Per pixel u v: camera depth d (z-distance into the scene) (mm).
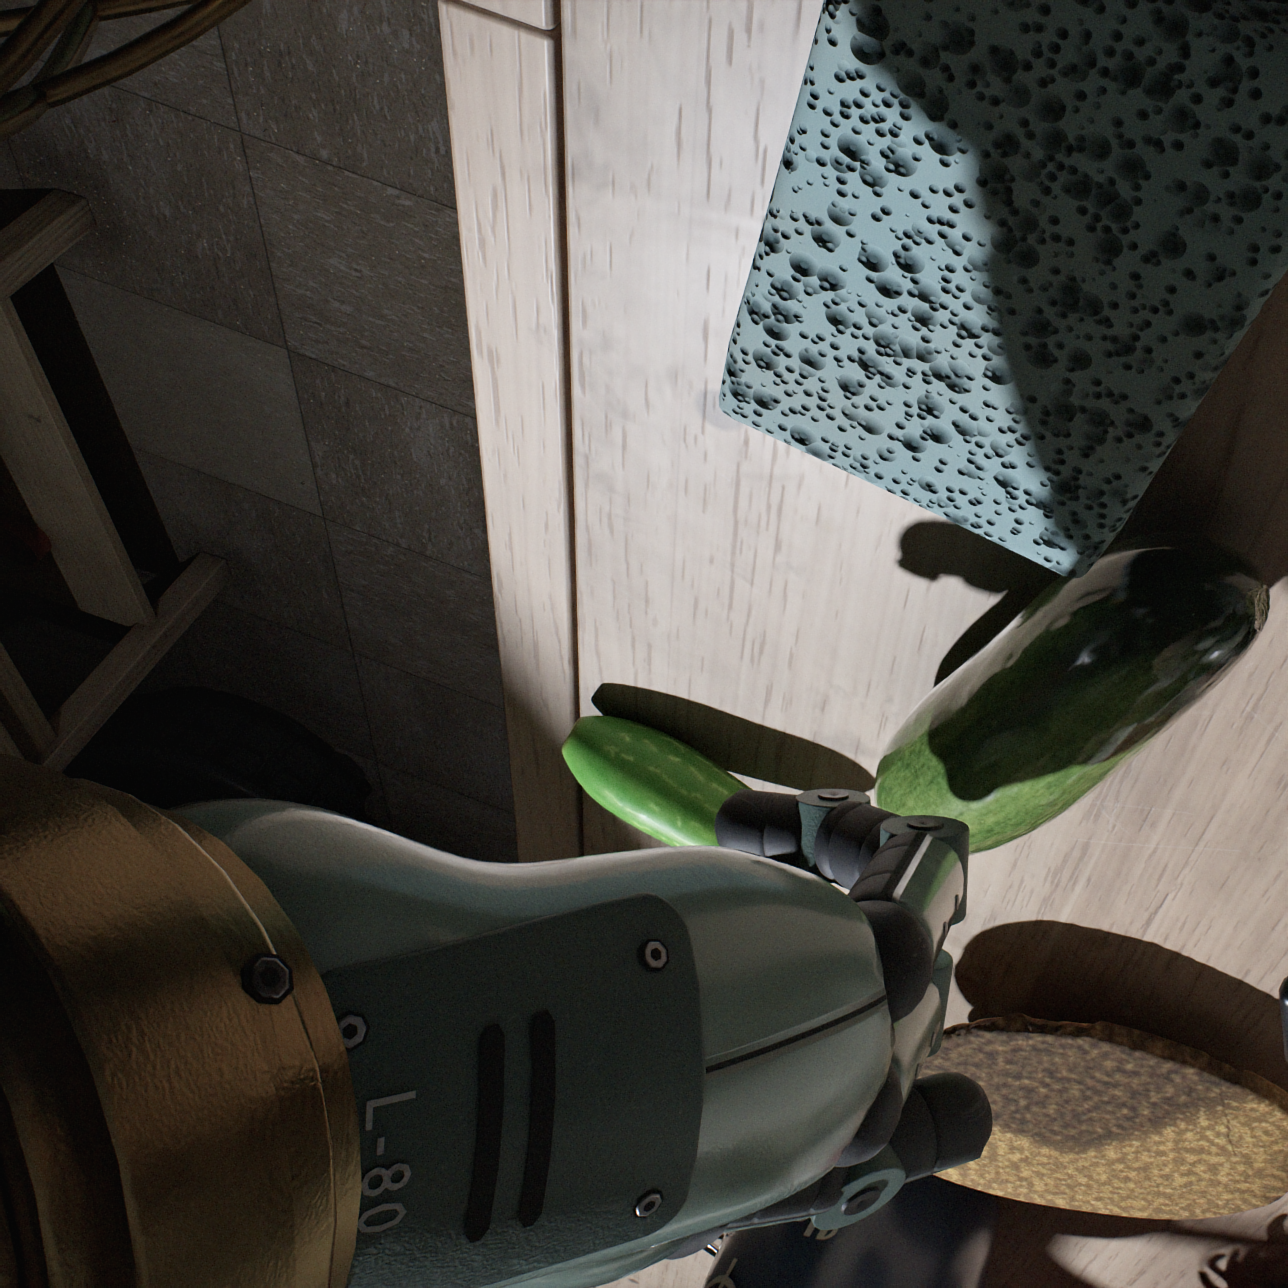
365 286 1632
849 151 171
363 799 2423
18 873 103
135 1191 97
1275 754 268
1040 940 338
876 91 165
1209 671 217
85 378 1904
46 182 1664
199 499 2024
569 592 300
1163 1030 350
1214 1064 323
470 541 1910
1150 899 313
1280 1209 401
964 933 345
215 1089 103
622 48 203
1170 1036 351
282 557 2065
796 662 290
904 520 253
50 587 2022
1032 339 183
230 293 1706
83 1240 96
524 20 207
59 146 1617
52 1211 95
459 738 2279
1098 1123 339
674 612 290
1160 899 312
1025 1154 352
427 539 1934
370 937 135
